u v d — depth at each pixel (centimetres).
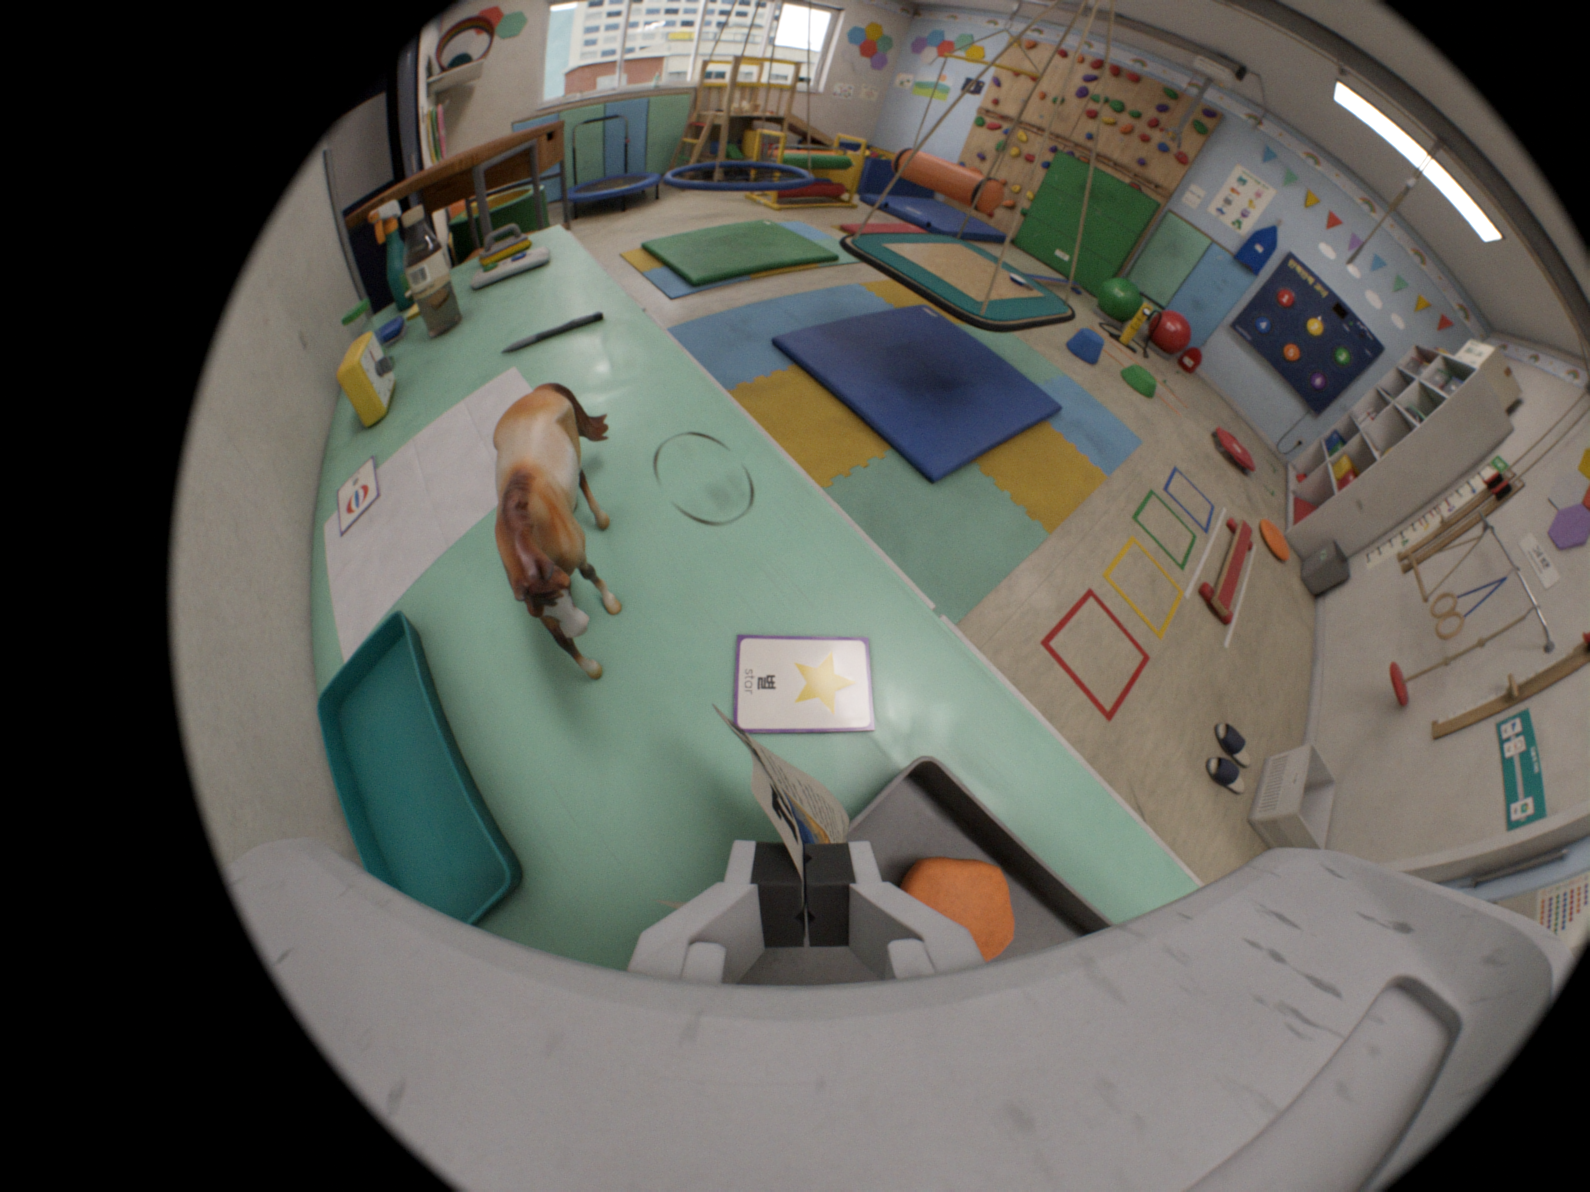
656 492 29.3
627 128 173.3
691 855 19.6
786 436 134.0
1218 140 170.5
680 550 27.9
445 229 99.2
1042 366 213.9
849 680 27.3
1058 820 27.0
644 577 26.1
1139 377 241.6
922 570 125.0
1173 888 26.4
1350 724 126.1
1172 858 30.1
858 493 131.3
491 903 11.9
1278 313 238.7
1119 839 27.4
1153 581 157.9
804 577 30.0
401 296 25.0
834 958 18.8
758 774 7.5
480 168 29.4
